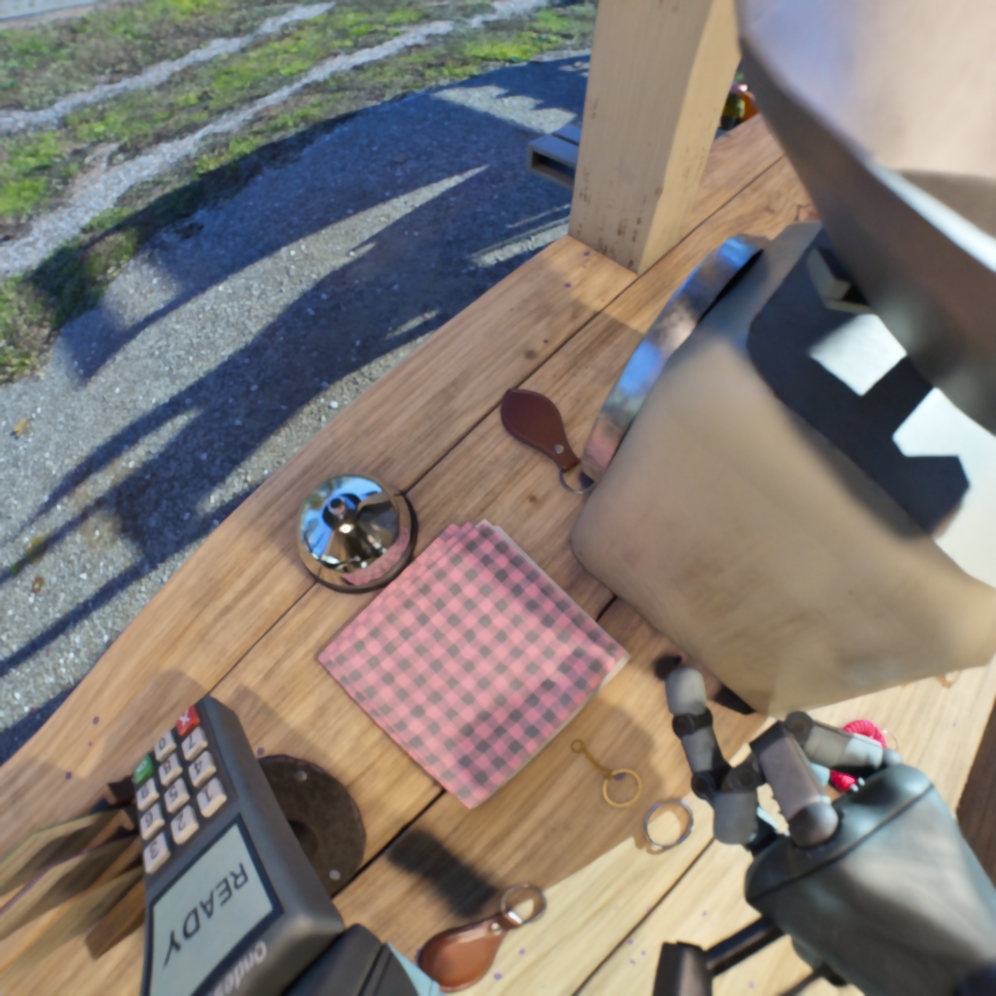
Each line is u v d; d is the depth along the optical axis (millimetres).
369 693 325
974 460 161
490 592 353
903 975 130
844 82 148
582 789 311
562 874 288
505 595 352
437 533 378
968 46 152
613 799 308
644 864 289
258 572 367
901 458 161
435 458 402
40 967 255
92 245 1875
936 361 98
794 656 236
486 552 364
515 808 307
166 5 3123
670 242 484
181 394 1507
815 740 201
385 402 420
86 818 241
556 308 459
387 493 349
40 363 1602
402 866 290
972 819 1004
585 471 310
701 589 260
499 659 336
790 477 175
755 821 186
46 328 1653
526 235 1755
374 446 405
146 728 318
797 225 236
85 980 252
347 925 271
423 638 341
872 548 163
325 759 318
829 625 199
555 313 457
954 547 147
